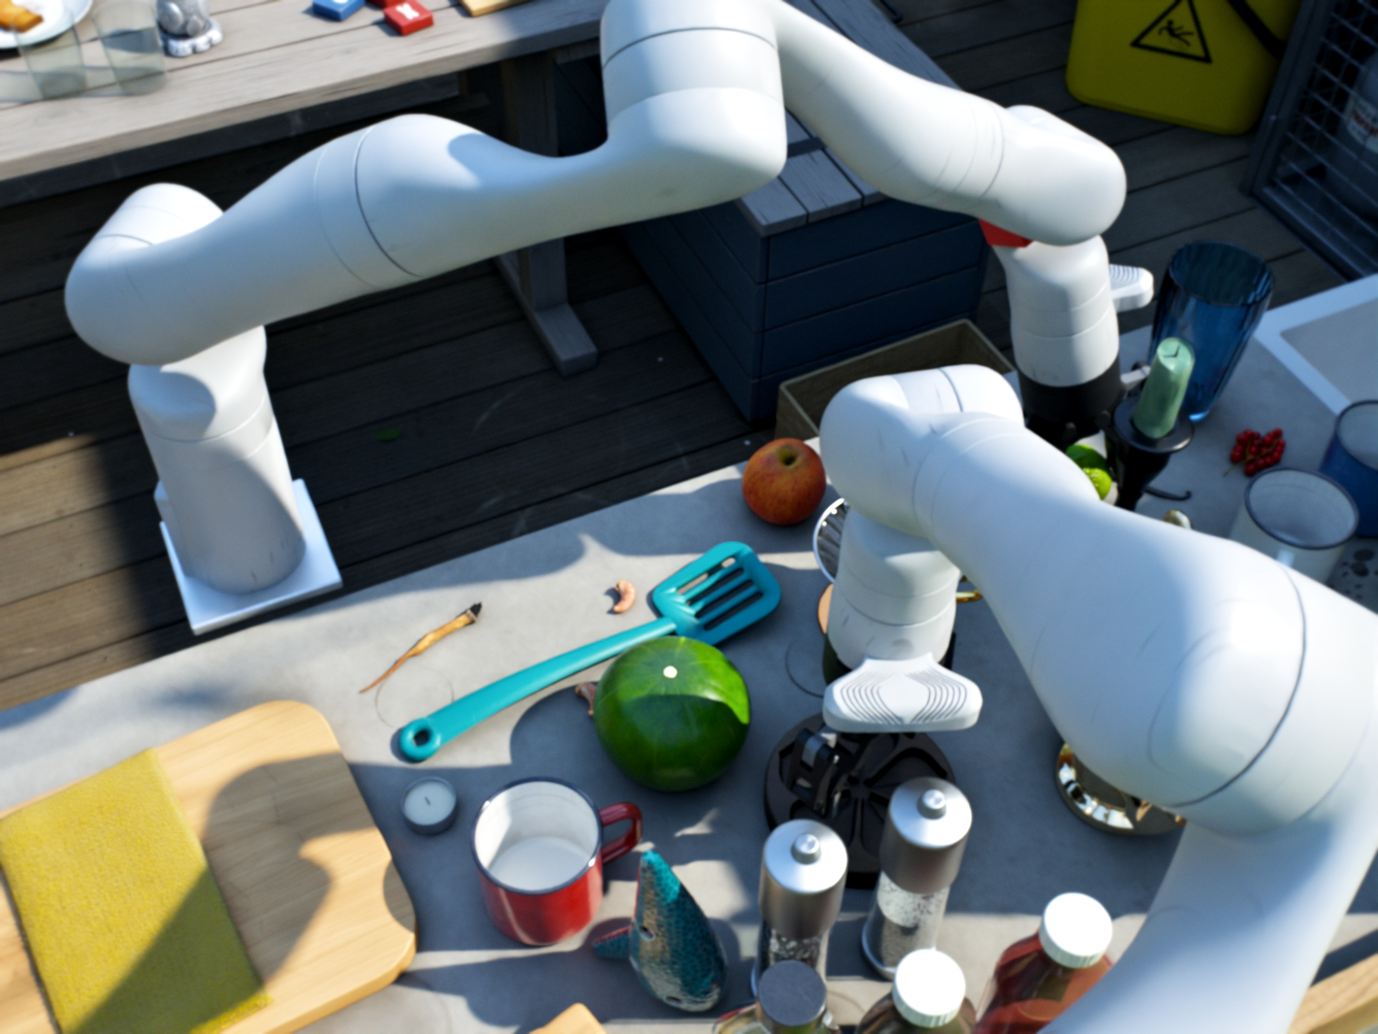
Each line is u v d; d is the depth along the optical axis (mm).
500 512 2482
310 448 2574
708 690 1060
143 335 978
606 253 2920
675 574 1221
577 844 1061
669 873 898
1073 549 550
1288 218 2955
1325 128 3207
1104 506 560
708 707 1055
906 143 875
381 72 2005
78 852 1033
